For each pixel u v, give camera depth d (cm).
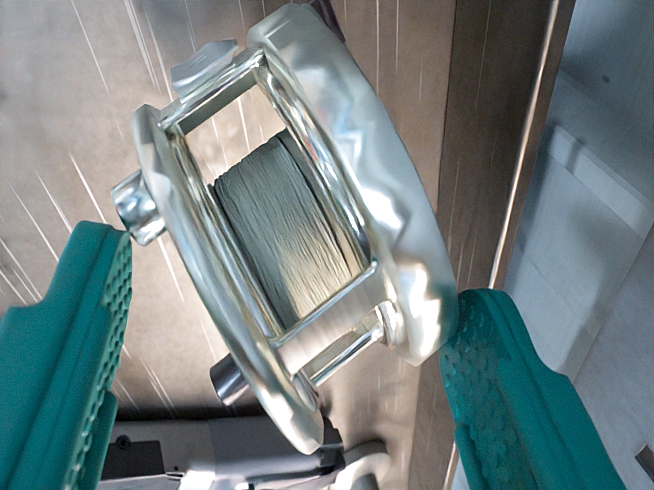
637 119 20.1
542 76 17.2
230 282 8.8
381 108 9.0
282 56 9.6
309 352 9.8
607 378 17.8
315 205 11.2
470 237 25.4
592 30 21.1
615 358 17.1
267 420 34.1
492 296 11.5
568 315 28.1
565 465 8.4
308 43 9.6
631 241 22.1
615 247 23.2
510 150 19.9
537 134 19.0
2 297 20.9
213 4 17.2
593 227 24.2
